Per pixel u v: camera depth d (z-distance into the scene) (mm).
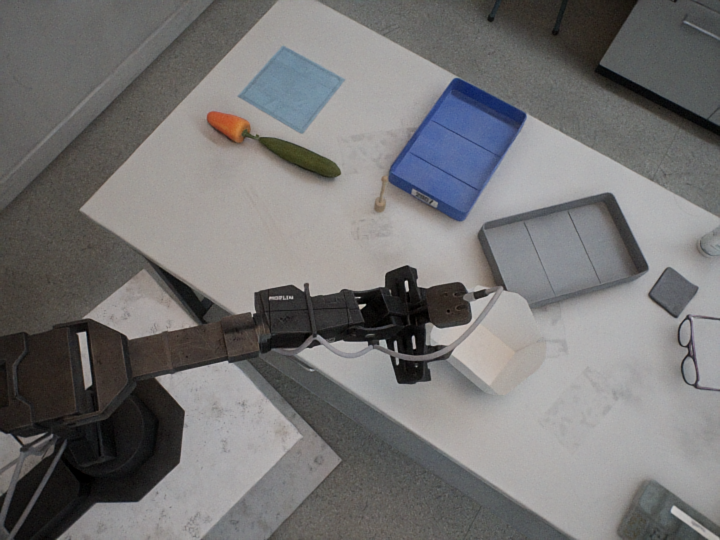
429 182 1073
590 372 962
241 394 987
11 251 1943
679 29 1922
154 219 1027
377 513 1700
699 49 1938
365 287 999
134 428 880
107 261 1946
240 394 987
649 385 959
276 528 1662
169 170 1064
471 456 905
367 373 945
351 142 1104
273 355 1629
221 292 984
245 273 998
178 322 1027
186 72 2241
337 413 1799
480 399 938
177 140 1088
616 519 881
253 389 991
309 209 1048
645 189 1096
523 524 1499
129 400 895
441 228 1046
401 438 1563
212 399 981
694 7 1837
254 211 1042
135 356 585
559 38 2389
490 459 905
